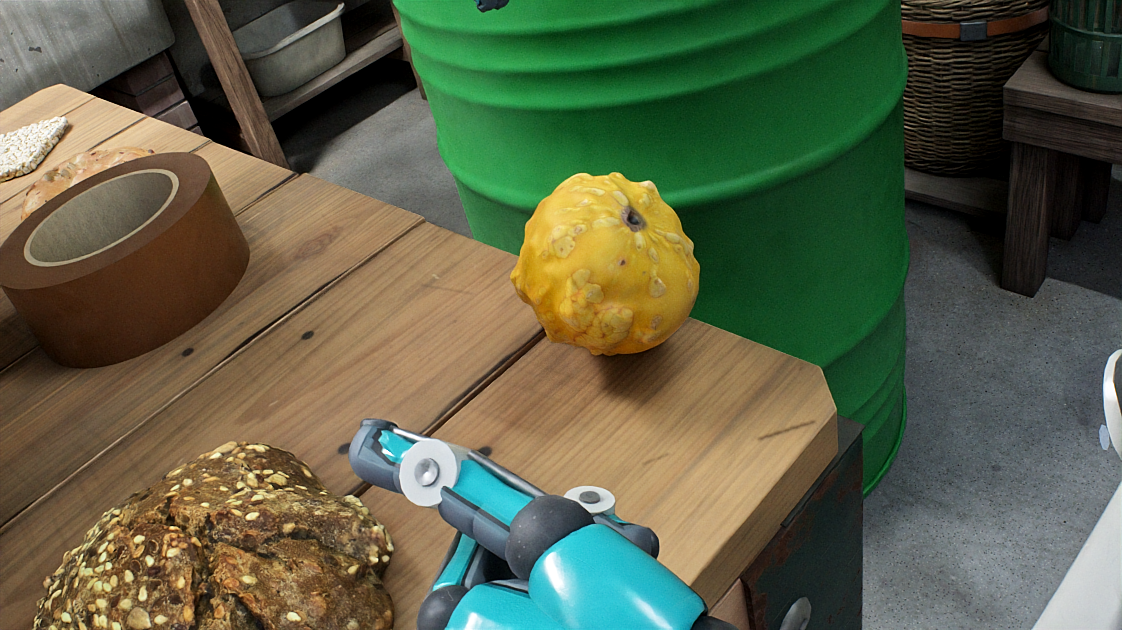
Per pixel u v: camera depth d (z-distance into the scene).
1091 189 1.595
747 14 0.818
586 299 0.288
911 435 1.358
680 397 0.316
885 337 1.169
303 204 0.494
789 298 1.019
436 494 0.147
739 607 0.288
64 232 0.455
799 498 0.295
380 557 0.278
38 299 0.393
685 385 0.320
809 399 0.302
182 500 0.274
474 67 0.909
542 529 0.136
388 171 2.428
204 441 0.356
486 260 0.410
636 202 0.299
